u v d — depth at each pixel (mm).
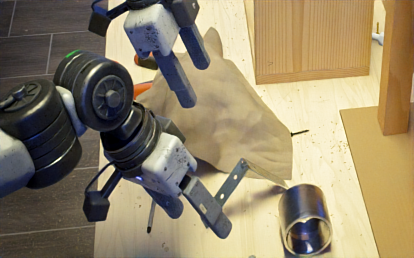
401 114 1351
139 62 1489
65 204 1992
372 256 1192
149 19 1014
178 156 990
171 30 1046
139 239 1208
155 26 1017
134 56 1491
